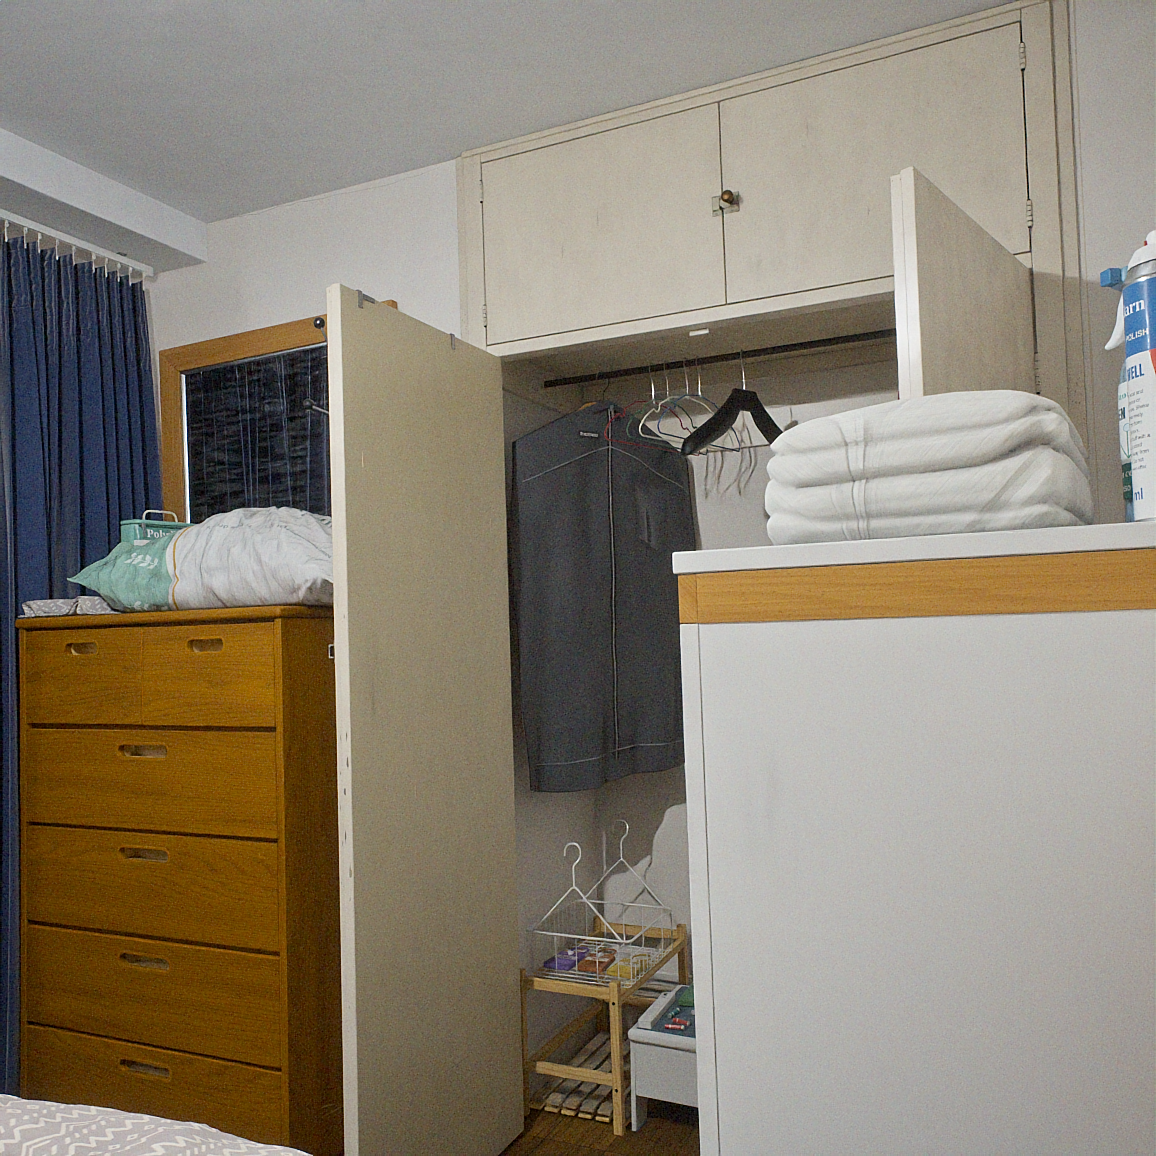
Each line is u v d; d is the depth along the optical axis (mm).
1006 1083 773
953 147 1999
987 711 785
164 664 2198
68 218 2539
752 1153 854
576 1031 2754
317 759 2147
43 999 2327
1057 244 1915
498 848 2290
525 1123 2390
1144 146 1877
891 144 2049
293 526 2173
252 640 2095
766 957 853
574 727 2529
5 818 2408
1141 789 740
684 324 2226
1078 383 1903
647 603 2688
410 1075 1946
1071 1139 754
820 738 838
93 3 1870
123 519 2747
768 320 2397
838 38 2054
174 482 2848
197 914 2138
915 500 856
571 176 2354
